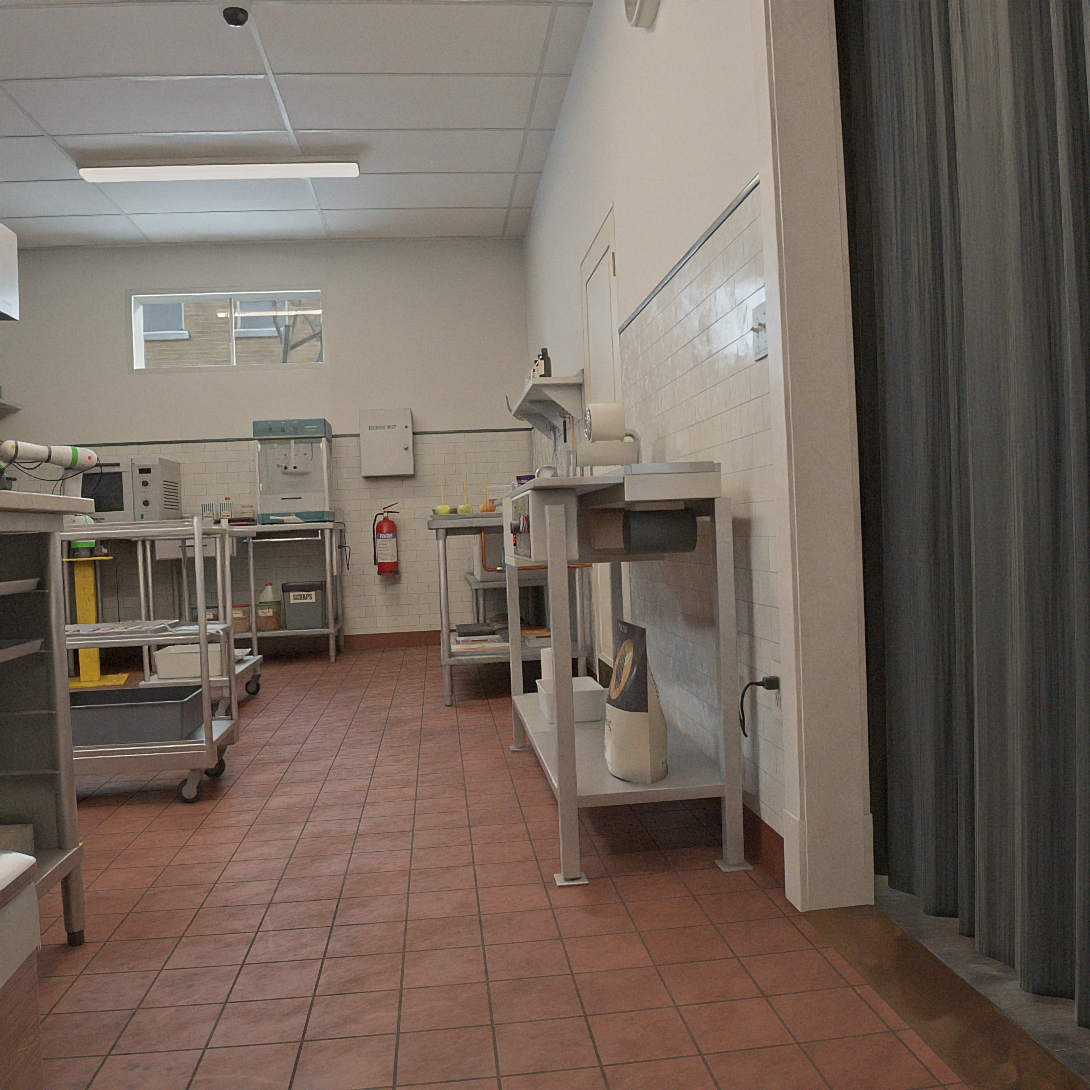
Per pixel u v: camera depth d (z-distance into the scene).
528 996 1.610
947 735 1.777
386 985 1.670
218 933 1.918
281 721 4.191
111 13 3.621
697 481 2.116
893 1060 1.354
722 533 2.155
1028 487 1.461
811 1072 1.337
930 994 1.531
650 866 2.212
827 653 1.899
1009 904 1.571
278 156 5.135
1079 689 1.357
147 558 5.966
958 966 1.630
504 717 4.081
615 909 1.969
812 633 1.895
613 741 2.259
